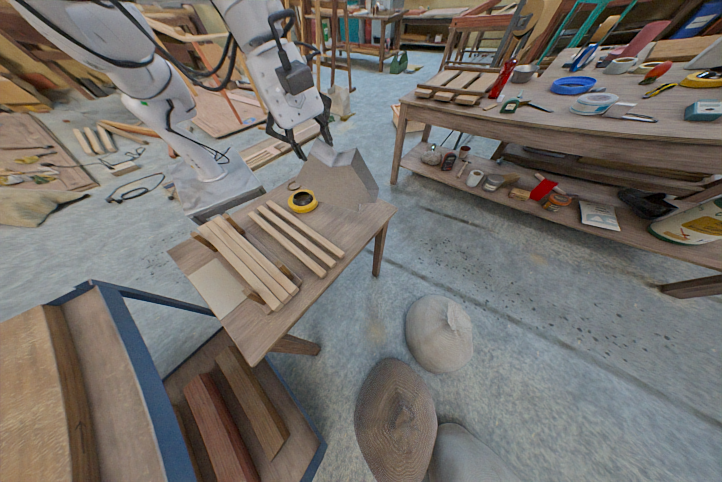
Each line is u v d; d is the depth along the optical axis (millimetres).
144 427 405
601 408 960
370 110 3177
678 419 955
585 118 1014
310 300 557
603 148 977
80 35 398
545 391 985
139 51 476
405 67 4322
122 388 444
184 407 895
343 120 2999
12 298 1430
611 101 988
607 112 996
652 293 1251
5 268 1573
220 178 884
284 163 2330
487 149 2286
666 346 1100
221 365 912
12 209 1772
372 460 637
